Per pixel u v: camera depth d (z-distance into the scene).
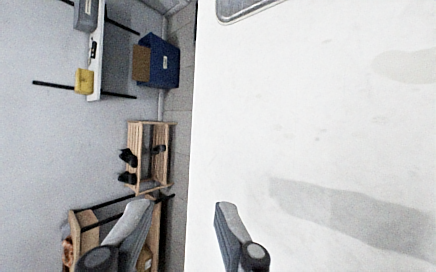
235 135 0.144
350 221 0.091
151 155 1.790
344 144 0.094
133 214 0.076
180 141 1.647
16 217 1.065
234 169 0.144
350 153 0.092
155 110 1.805
